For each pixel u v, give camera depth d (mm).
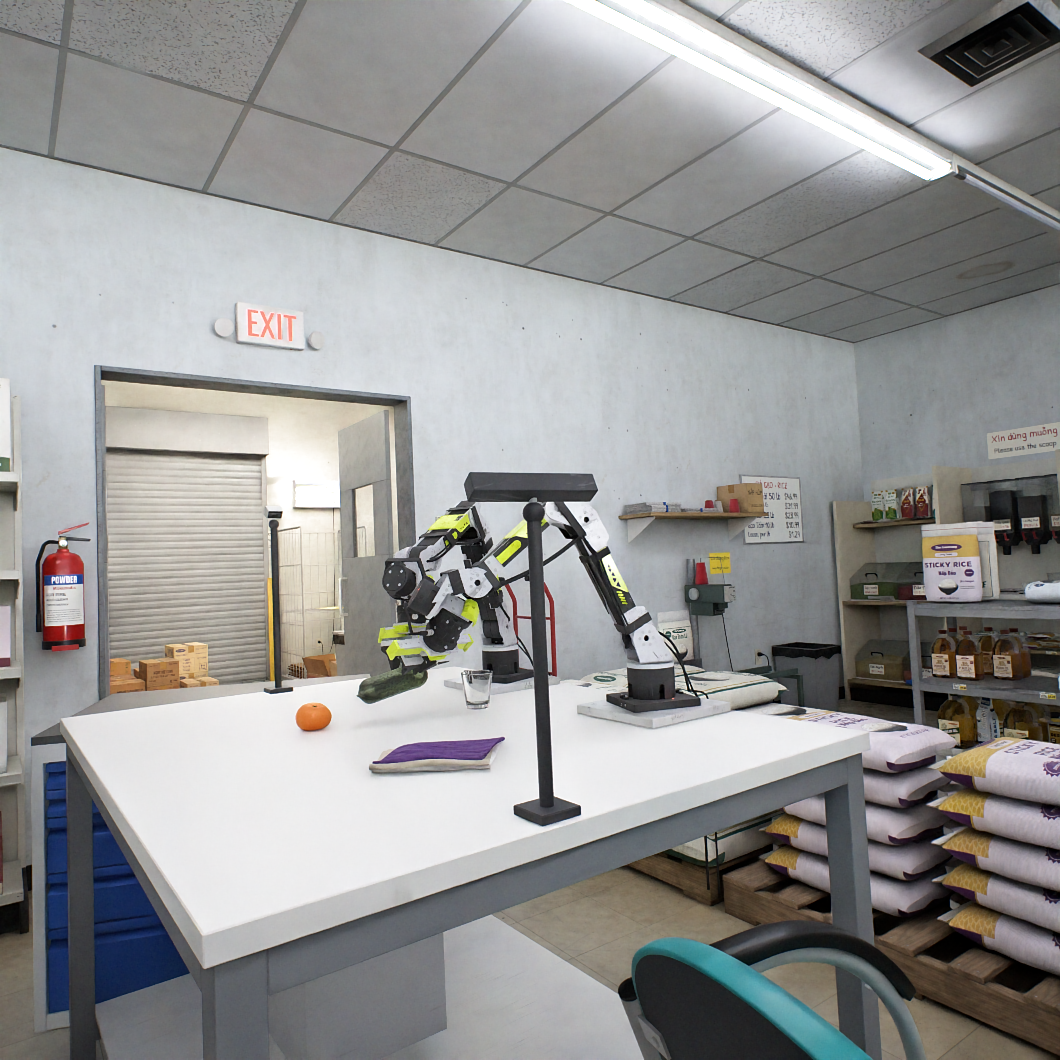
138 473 7433
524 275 4638
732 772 1070
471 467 4329
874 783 2248
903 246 4585
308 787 1091
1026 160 3621
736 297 5349
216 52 2630
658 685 1475
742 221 4141
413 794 1033
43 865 2076
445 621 1397
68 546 3174
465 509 1801
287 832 902
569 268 4692
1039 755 1978
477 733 1397
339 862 801
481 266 4461
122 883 2125
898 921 2451
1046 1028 1771
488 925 2050
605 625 4819
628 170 3546
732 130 3254
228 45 2598
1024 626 5553
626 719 1423
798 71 2839
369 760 1232
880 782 2237
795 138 3338
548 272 4733
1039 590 3676
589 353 4896
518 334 4582
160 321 3437
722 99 3030
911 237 4456
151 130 3064
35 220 3185
